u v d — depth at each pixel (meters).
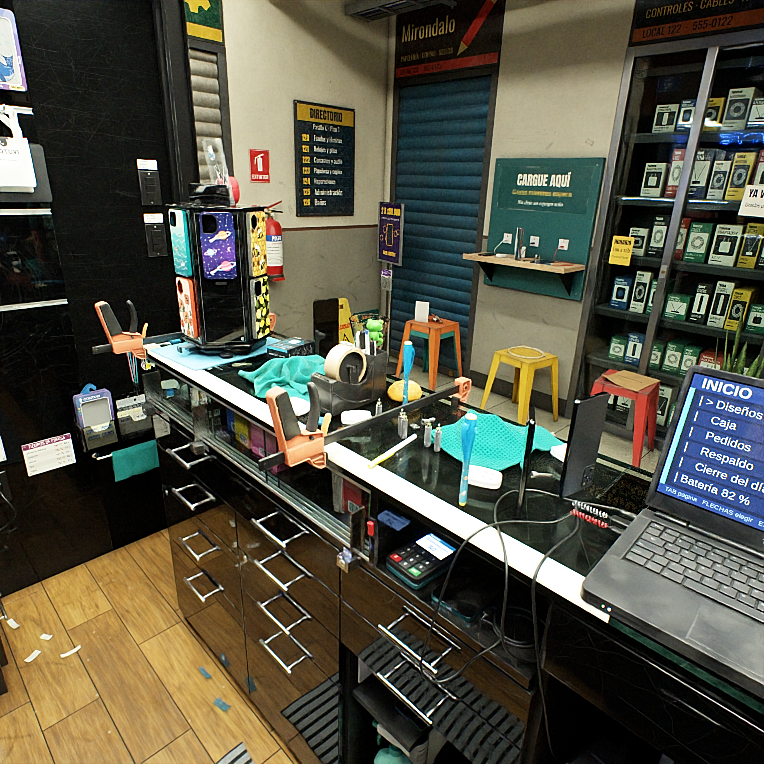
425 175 3.927
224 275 1.278
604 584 0.604
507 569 0.660
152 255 1.919
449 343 4.119
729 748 0.526
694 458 0.710
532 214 3.317
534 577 0.638
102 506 2.051
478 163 3.582
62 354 1.802
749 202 2.566
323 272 4.015
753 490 0.666
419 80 3.737
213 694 1.556
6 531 1.830
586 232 3.101
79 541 2.024
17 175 1.527
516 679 0.718
